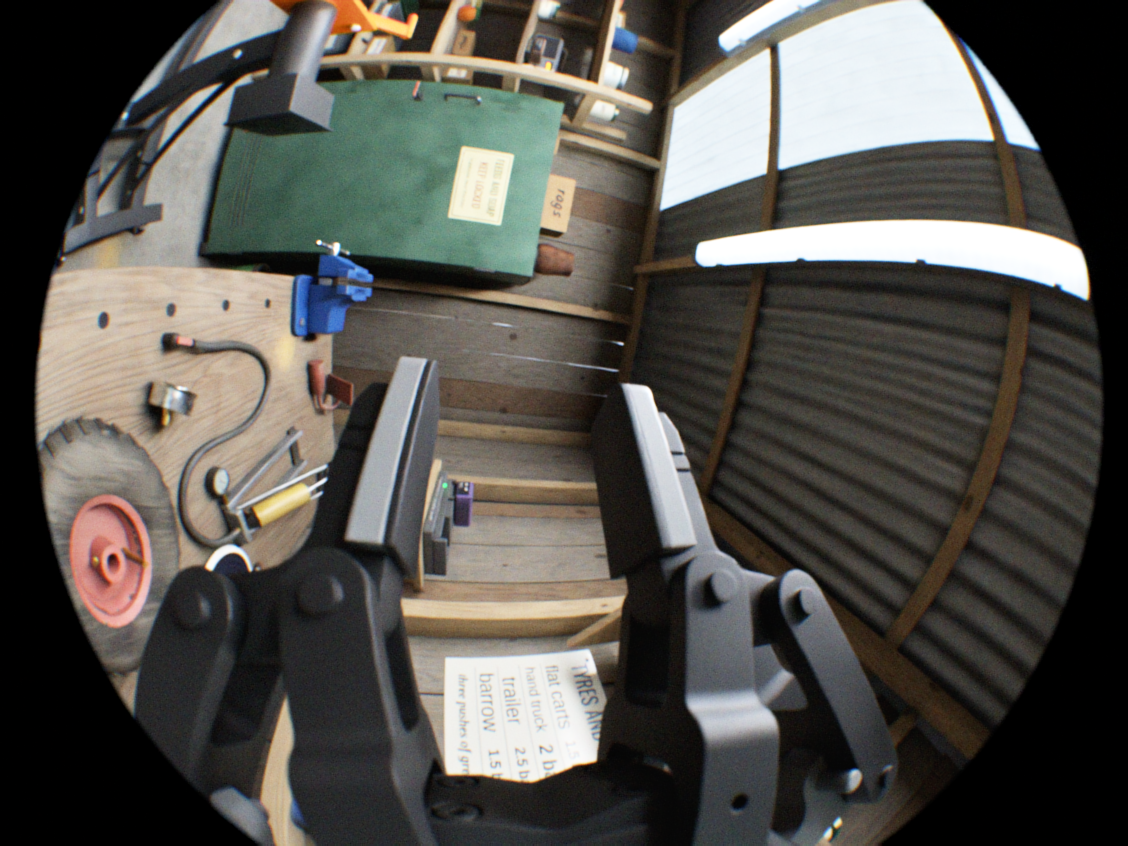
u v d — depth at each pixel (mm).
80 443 78
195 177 592
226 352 363
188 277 251
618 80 1050
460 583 730
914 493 516
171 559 186
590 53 1227
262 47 230
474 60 849
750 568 943
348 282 569
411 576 51
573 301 1620
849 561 640
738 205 1080
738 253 876
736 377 1066
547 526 1037
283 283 493
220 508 356
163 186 450
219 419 360
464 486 841
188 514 270
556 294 1591
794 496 833
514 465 1426
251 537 396
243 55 219
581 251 1556
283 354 537
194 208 654
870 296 634
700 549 52
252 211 775
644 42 1191
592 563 895
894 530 541
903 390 560
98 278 97
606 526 68
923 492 498
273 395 516
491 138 925
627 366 1711
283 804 125
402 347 1491
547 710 460
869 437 646
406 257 984
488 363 1613
